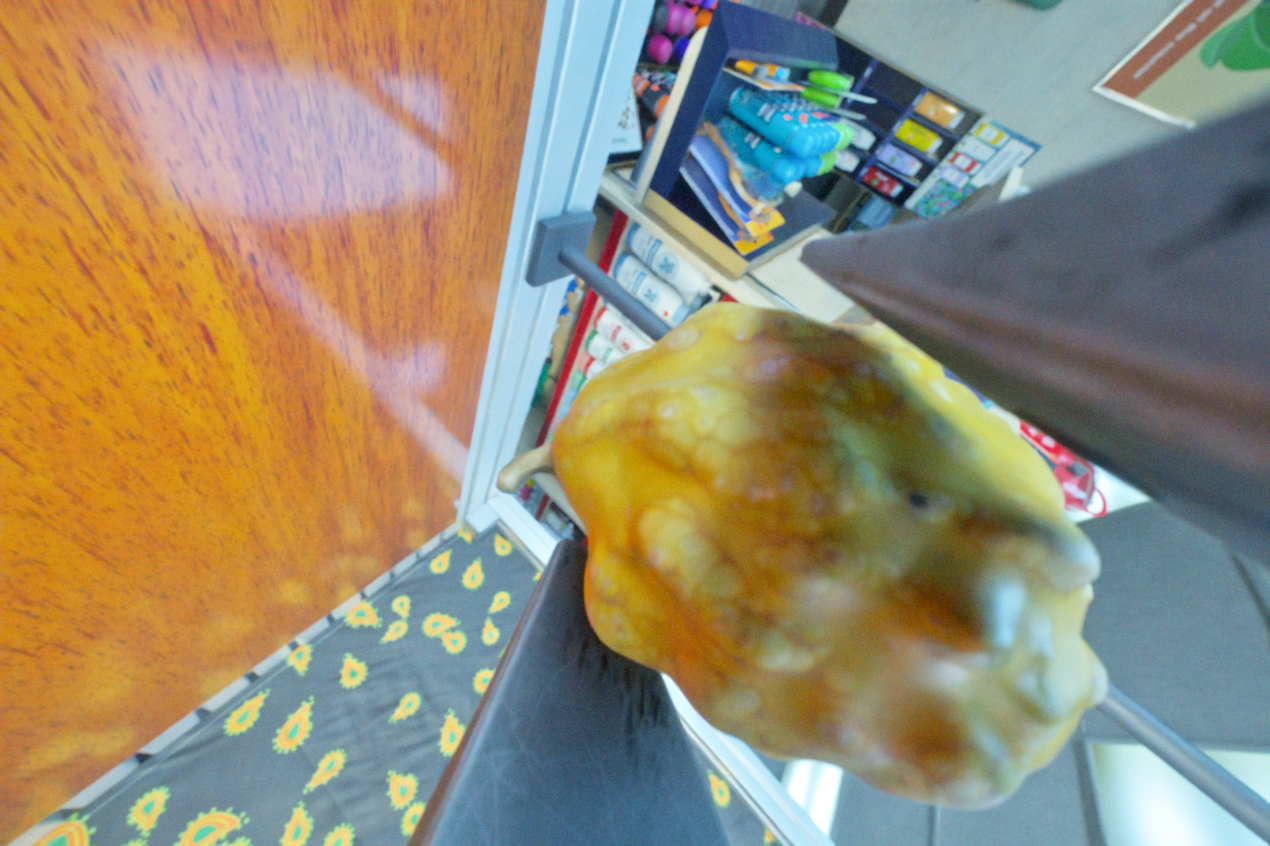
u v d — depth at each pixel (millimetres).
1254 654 1692
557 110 283
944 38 2126
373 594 627
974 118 2107
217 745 503
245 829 478
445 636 626
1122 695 275
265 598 425
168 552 300
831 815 2494
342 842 491
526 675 61
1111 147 2000
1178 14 1801
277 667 552
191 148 172
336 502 399
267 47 168
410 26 195
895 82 2168
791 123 900
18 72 141
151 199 174
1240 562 1916
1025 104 2073
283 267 222
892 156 2256
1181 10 1795
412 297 296
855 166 2405
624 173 1067
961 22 2079
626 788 59
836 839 2382
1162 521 2258
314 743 524
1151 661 1871
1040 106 2053
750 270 981
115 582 288
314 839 487
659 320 350
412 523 559
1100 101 1966
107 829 459
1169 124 1908
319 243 227
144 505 262
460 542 711
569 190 352
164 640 362
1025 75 2041
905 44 2203
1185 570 2026
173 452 251
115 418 218
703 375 55
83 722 366
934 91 2123
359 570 538
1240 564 1911
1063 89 2002
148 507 265
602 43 276
